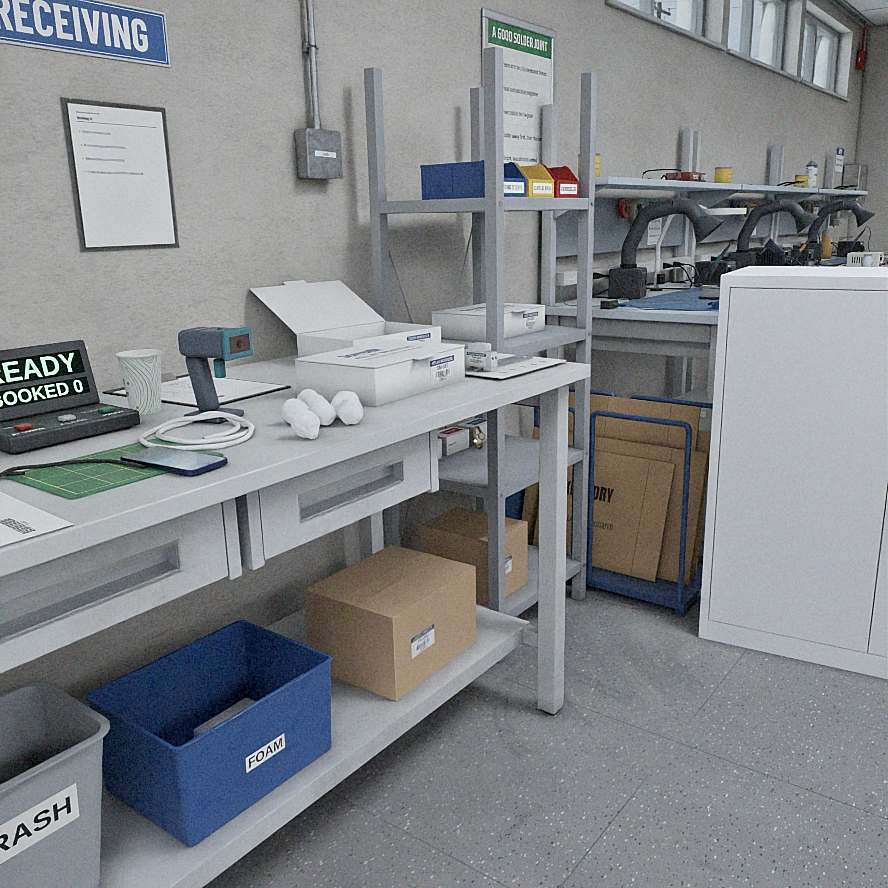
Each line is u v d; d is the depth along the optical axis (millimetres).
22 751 1332
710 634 2466
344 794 1840
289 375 1852
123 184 1767
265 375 1859
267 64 2028
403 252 2527
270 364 2002
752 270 2350
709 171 4403
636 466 2829
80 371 1438
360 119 2304
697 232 3198
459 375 1736
